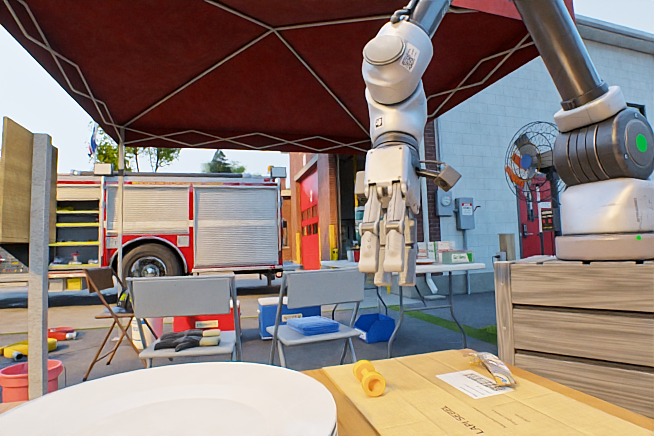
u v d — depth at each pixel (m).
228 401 0.339
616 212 0.577
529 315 0.622
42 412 0.287
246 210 6.934
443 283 6.265
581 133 0.636
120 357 3.109
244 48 3.197
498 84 6.983
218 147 4.294
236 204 6.889
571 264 0.603
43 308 1.703
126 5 2.205
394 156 0.468
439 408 0.346
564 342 0.583
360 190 0.496
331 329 1.910
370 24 2.732
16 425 0.264
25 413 0.280
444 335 3.586
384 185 0.459
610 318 0.542
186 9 2.443
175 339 1.741
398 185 0.453
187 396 0.348
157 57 2.861
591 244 0.588
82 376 2.623
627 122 0.588
